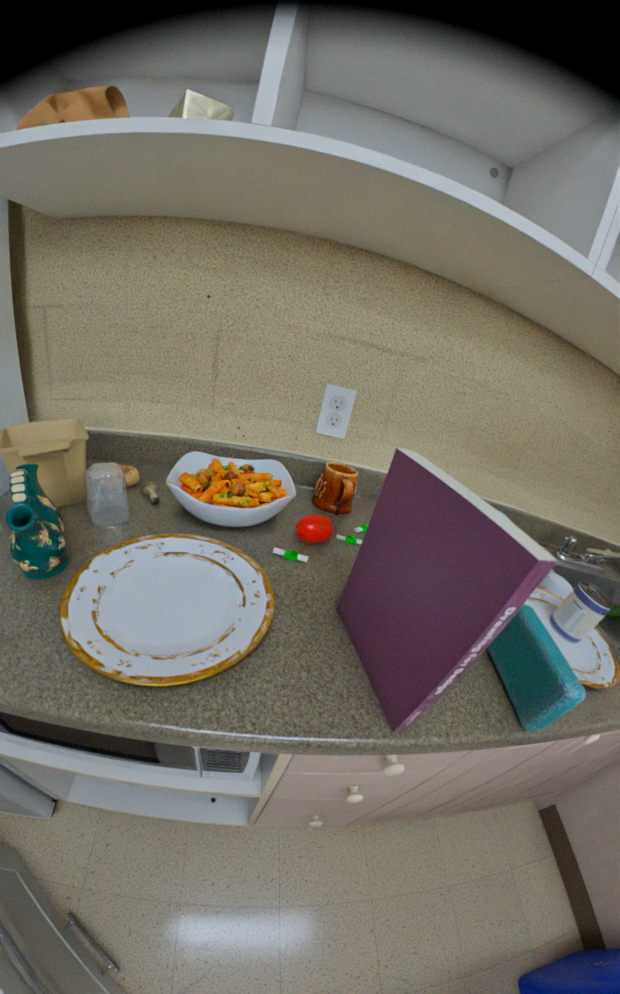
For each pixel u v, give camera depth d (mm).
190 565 450
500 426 670
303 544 564
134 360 560
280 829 936
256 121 164
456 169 320
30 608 336
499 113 197
